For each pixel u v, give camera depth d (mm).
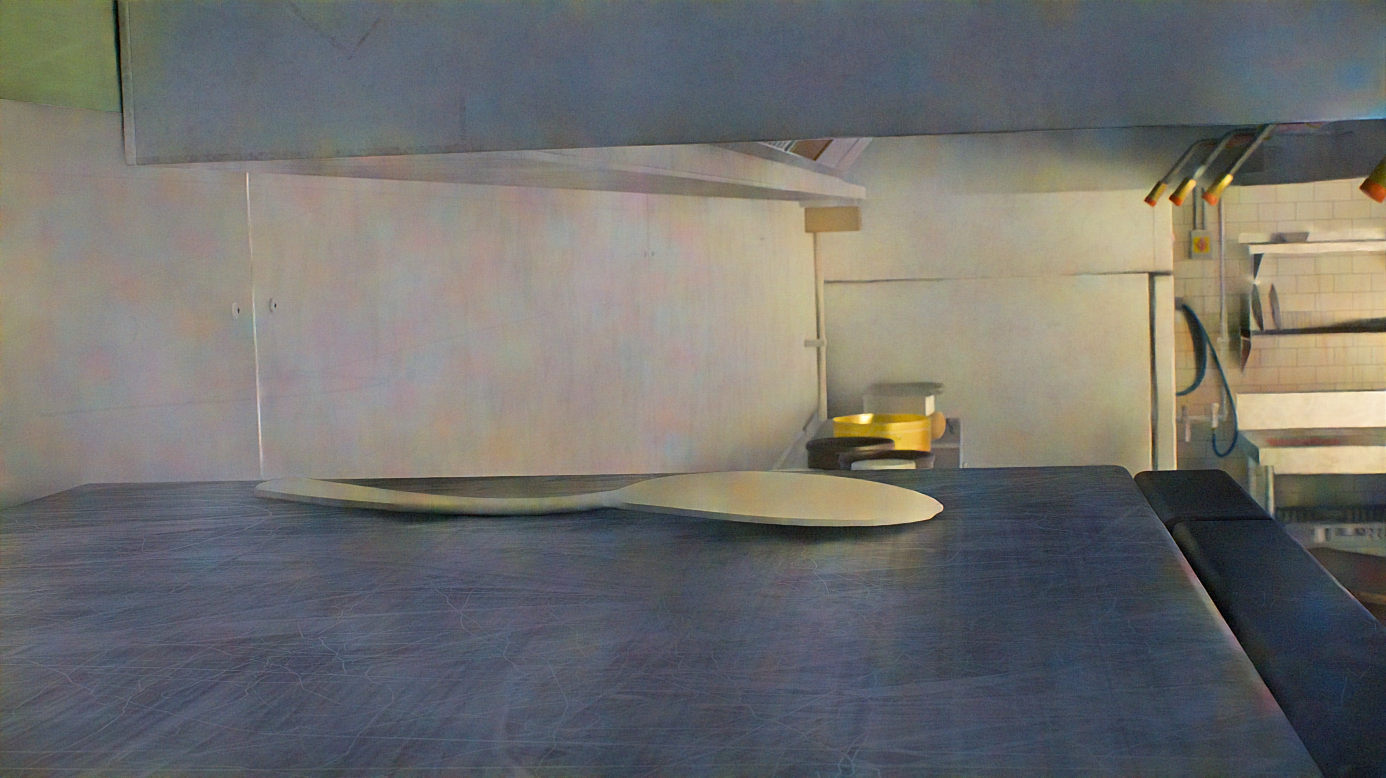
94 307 774
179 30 798
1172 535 571
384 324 1160
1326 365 8900
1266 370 8932
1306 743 347
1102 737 334
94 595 498
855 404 4607
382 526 598
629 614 452
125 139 804
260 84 796
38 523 627
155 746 348
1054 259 4529
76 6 768
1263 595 459
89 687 396
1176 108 755
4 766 338
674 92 777
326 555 548
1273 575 484
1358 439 8616
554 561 526
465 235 1353
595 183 1486
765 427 3314
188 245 870
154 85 801
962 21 762
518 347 1505
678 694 374
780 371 3601
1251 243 8788
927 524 567
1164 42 754
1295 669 386
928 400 4085
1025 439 4568
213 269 898
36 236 727
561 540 560
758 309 3246
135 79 801
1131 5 754
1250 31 750
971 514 583
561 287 1670
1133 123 757
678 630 432
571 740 343
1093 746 328
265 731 356
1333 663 390
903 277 4572
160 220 840
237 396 924
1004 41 760
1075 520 566
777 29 770
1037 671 383
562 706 368
